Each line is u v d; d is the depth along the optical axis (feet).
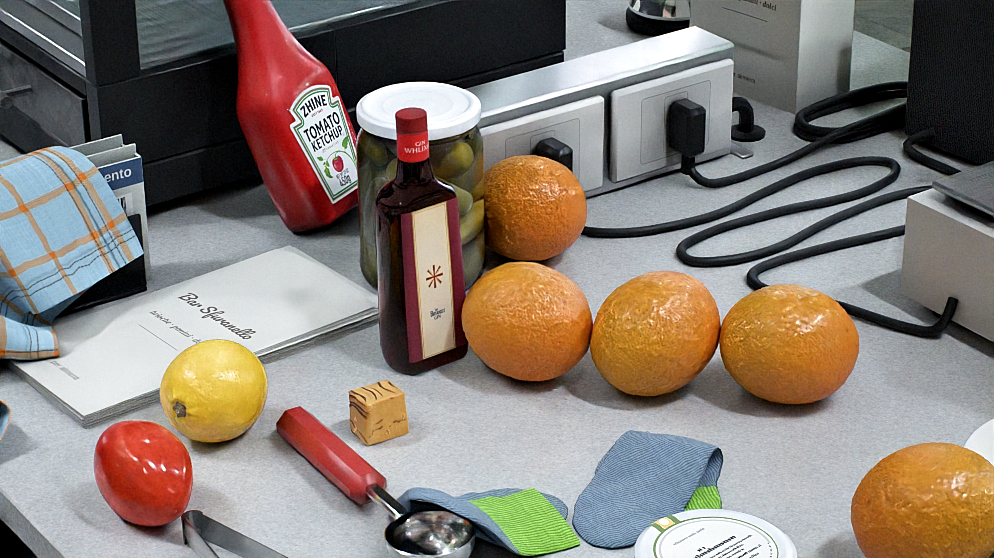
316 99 5.541
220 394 4.596
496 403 4.848
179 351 4.999
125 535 4.411
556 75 5.666
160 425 4.457
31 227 5.041
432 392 4.893
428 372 4.972
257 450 4.688
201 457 4.665
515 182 5.301
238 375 4.624
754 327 4.709
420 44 5.936
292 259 5.363
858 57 6.604
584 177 5.678
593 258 5.460
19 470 4.628
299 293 5.227
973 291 4.993
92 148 5.242
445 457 4.655
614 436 4.722
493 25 6.053
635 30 6.820
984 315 4.984
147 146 5.566
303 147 5.482
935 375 4.935
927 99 5.944
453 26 5.977
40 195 5.074
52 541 4.398
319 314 5.143
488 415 4.804
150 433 4.399
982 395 4.856
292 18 5.792
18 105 5.884
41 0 5.752
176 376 4.616
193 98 5.593
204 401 4.591
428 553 4.309
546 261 5.448
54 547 4.387
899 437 4.706
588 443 4.698
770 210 5.636
